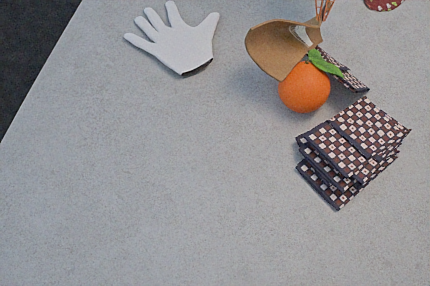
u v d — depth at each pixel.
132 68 1.096
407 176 1.002
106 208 0.955
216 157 1.009
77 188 0.971
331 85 1.092
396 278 0.911
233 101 1.066
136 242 0.928
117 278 0.898
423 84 1.102
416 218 0.963
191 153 1.011
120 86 1.075
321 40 1.115
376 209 0.970
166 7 1.161
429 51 1.144
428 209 0.972
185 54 1.087
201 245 0.930
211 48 1.096
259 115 1.053
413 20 1.183
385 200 0.978
